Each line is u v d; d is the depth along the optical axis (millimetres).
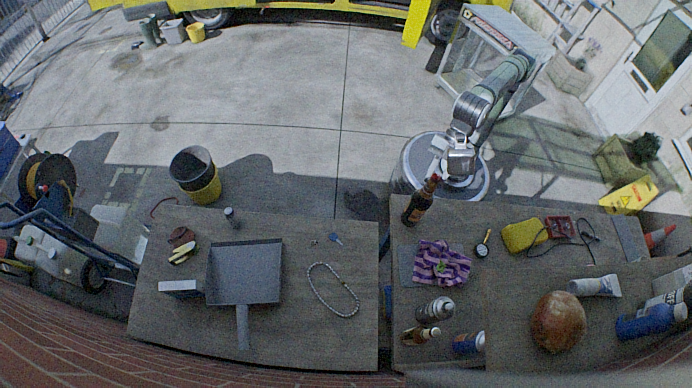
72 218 896
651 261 449
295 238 864
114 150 1976
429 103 2586
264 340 706
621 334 349
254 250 827
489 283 399
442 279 856
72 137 1998
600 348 349
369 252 867
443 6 2684
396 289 858
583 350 348
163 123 2163
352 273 829
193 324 696
